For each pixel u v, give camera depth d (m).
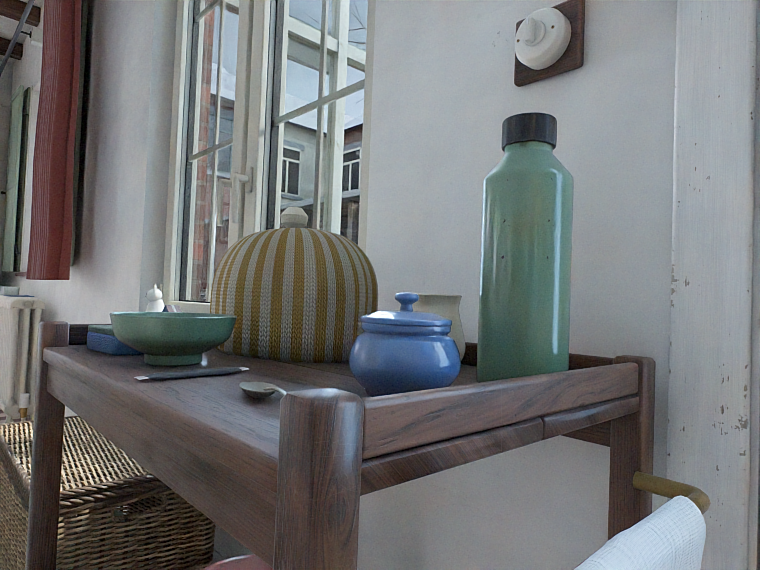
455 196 0.768
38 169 2.166
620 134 0.592
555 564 0.626
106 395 0.471
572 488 0.614
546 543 0.635
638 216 0.573
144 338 0.529
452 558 0.740
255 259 0.679
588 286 0.612
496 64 0.725
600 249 0.603
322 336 0.633
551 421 0.382
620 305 0.583
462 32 0.774
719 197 0.503
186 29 1.796
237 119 1.443
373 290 0.687
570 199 0.496
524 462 0.663
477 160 0.741
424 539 0.781
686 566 0.372
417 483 0.797
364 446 0.257
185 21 1.793
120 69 2.093
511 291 0.484
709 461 0.498
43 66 2.246
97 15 2.414
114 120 2.122
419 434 0.284
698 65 0.522
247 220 1.372
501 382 0.341
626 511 0.499
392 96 0.881
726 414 0.490
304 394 0.249
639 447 0.494
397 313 0.415
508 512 0.677
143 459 0.408
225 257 0.751
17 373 2.782
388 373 0.395
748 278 0.483
